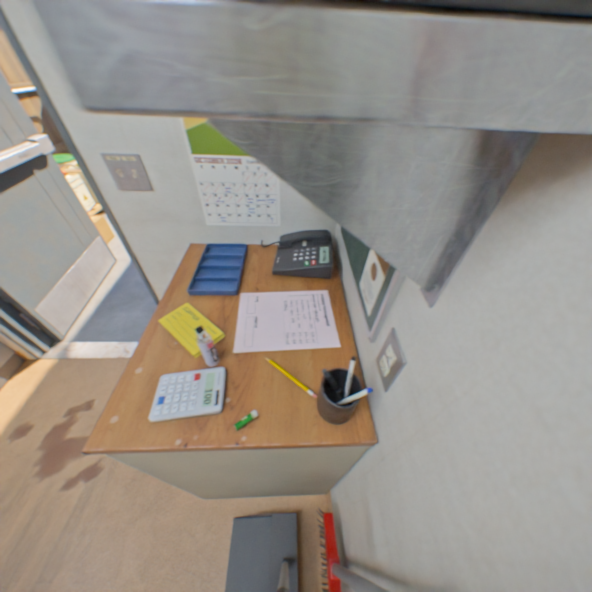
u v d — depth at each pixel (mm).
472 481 249
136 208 883
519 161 196
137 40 91
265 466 639
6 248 1330
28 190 1471
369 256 536
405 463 391
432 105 108
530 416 190
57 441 1242
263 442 486
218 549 996
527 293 193
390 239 261
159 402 518
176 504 1089
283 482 836
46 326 1537
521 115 112
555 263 173
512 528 205
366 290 556
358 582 458
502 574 214
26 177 1463
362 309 584
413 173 214
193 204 880
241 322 696
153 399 536
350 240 706
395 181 218
